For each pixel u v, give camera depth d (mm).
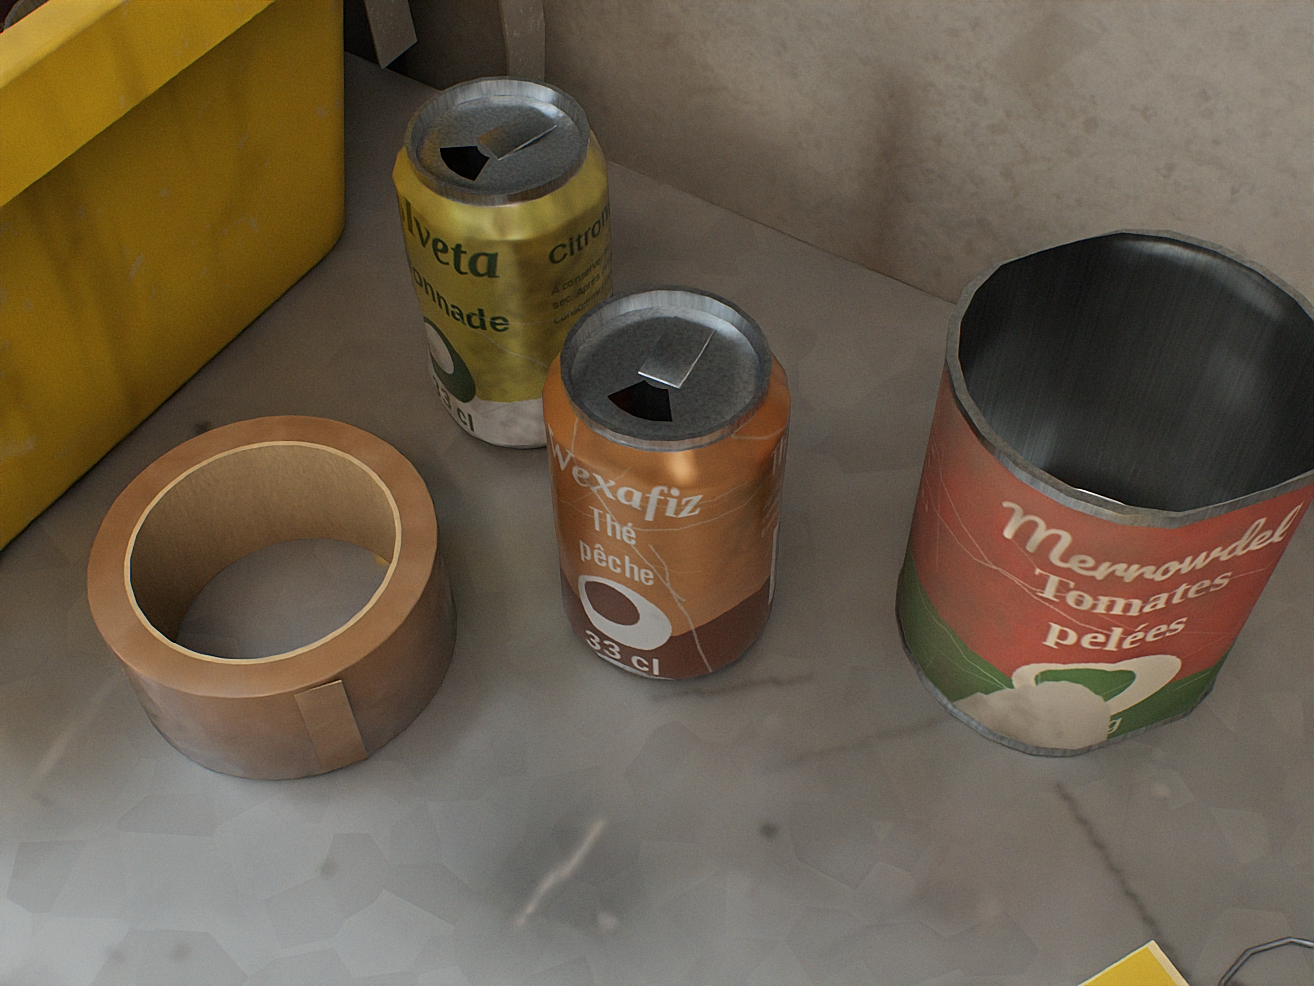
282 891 420
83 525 499
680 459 374
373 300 561
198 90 457
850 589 480
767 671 462
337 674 408
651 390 387
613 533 401
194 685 405
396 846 428
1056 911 414
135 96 409
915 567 441
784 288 563
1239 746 444
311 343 548
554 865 424
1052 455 485
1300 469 401
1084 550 366
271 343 549
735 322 399
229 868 425
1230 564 378
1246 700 454
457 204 431
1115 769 440
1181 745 445
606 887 420
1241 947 407
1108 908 415
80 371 476
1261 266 399
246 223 514
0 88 371
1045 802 434
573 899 418
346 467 457
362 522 479
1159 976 401
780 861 424
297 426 461
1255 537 371
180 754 447
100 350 480
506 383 482
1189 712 448
